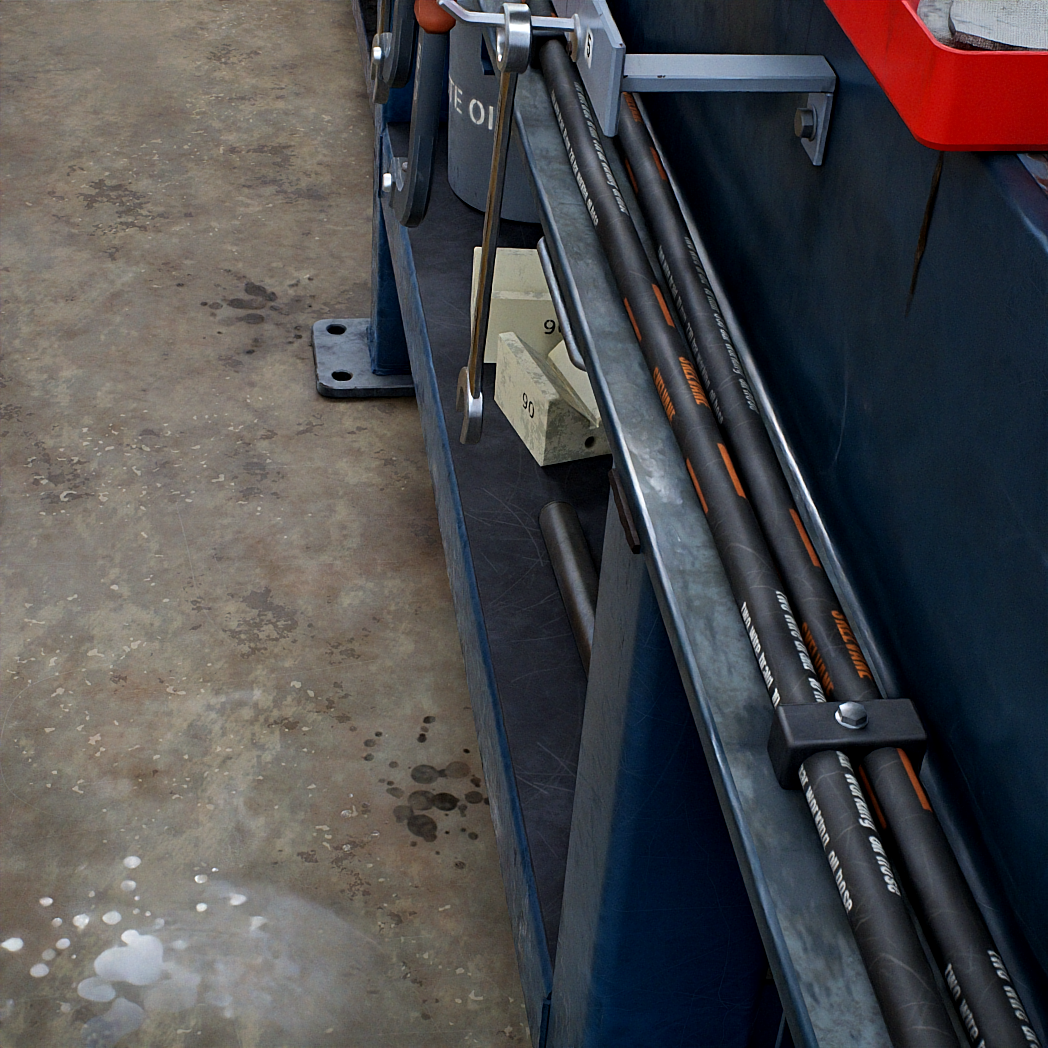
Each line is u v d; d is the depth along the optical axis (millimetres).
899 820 720
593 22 868
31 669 1891
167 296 2461
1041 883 676
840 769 736
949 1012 674
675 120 1167
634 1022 1071
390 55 1311
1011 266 684
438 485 1704
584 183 1115
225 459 2191
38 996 1581
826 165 885
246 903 1676
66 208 2623
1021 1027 644
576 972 1097
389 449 2231
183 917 1658
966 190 723
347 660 1936
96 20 3118
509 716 1383
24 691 1865
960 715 746
